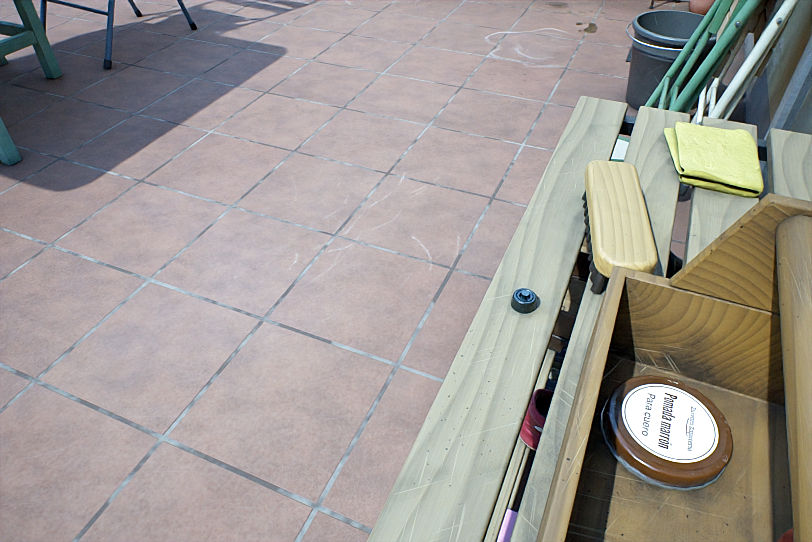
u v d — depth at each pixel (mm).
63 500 894
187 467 934
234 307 1205
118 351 1117
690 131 662
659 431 353
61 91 1988
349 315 1186
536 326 457
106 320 1179
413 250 1339
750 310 354
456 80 2037
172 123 1810
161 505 887
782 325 260
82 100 1935
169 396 1038
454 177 1570
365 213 1449
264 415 1007
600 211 500
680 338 388
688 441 348
